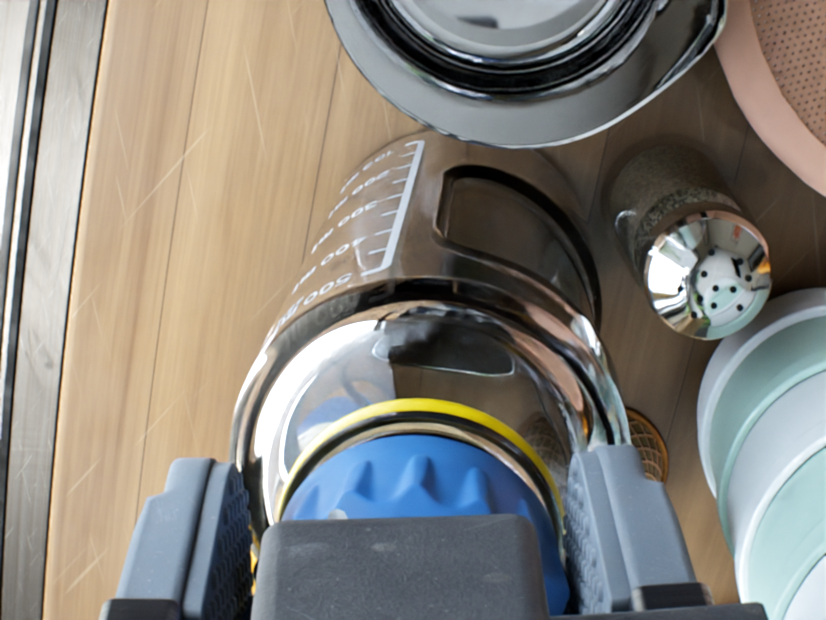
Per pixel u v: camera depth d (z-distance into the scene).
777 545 0.284
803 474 0.294
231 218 0.417
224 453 0.438
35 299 1.180
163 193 0.416
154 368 0.431
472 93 0.363
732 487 0.338
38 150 1.144
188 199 0.416
